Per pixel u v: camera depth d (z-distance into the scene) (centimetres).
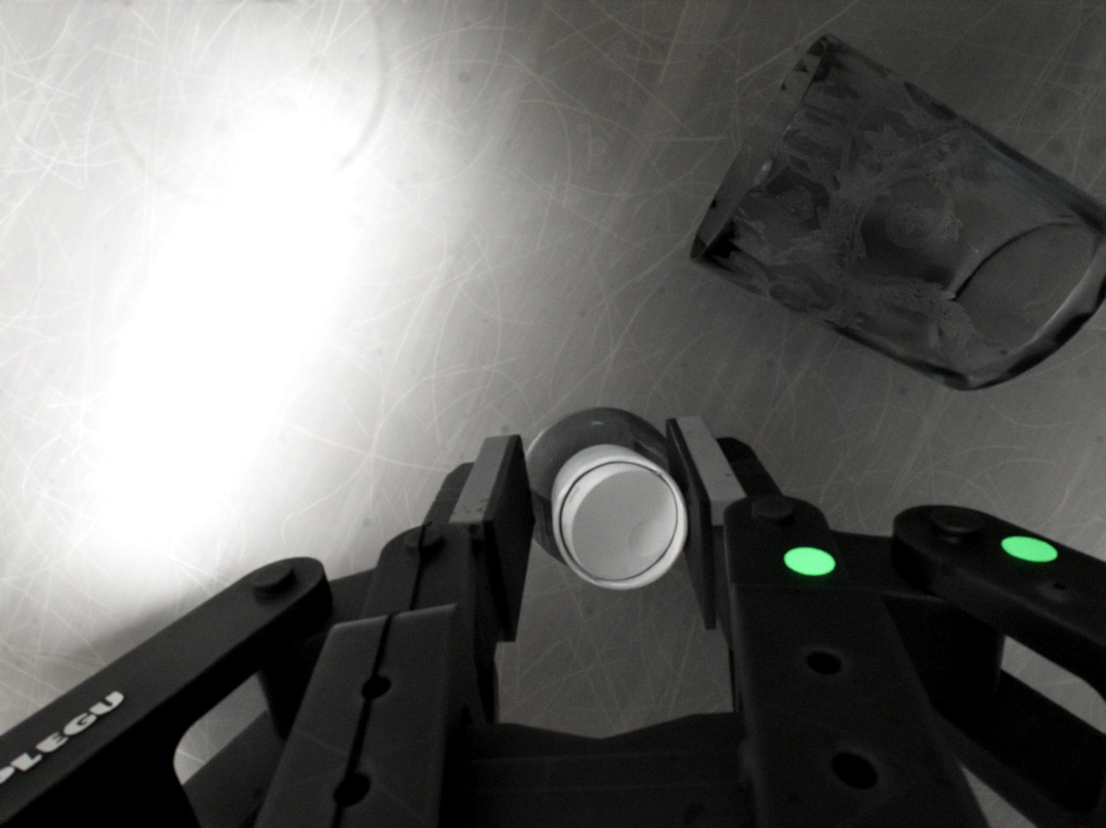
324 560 22.3
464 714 5.5
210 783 7.0
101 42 22.2
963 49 21.9
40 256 22.3
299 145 22.2
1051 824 5.6
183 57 22.2
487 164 22.1
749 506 7.6
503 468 10.0
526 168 22.1
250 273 22.2
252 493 22.3
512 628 9.0
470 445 22.2
